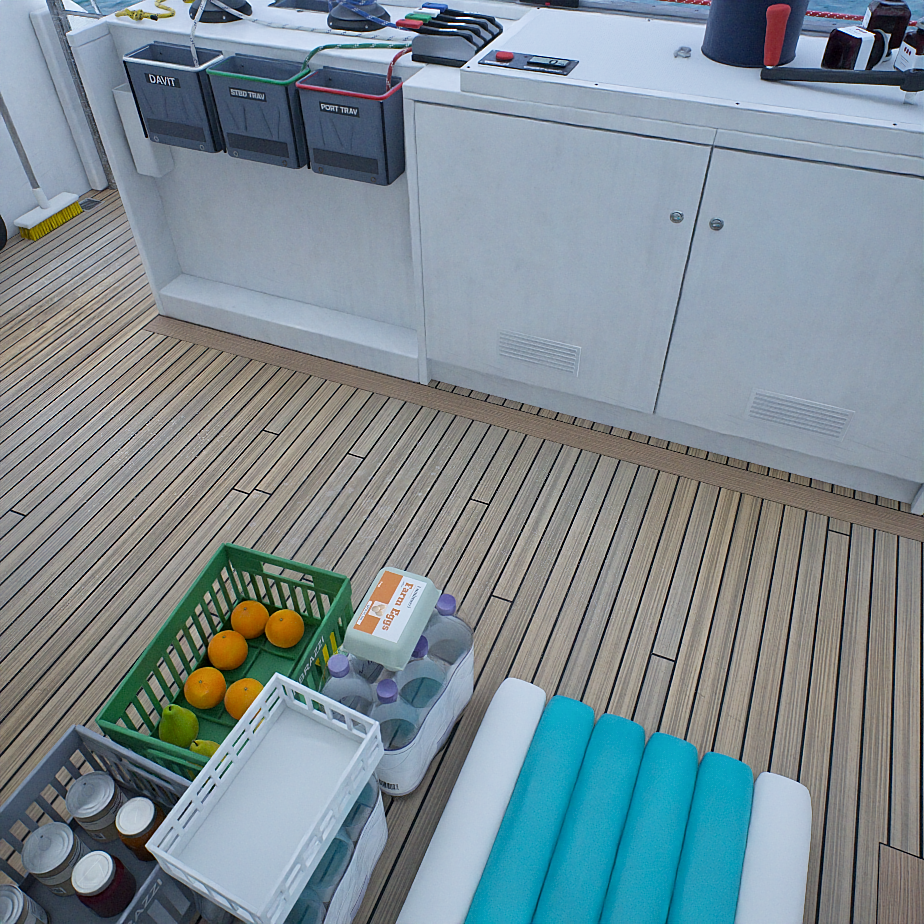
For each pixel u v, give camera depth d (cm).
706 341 175.3
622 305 177.7
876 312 156.1
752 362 174.3
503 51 161.2
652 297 173.4
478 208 175.8
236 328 235.0
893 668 155.1
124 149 211.9
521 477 193.4
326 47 178.2
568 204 166.7
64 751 124.8
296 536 180.4
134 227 223.6
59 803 137.5
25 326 241.0
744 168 148.0
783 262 156.8
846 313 158.6
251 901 97.0
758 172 147.5
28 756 143.6
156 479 193.8
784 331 166.4
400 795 134.7
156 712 149.5
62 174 293.0
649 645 159.2
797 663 156.0
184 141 197.1
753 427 185.6
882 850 131.0
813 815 135.1
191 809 99.9
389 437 204.1
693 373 182.2
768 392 177.3
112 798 126.8
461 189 174.4
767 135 143.3
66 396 216.9
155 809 126.3
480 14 176.8
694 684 152.9
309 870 98.1
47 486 192.3
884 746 143.8
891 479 183.6
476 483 192.0
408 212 198.2
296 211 212.1
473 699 150.9
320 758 109.8
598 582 170.5
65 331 239.0
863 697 150.7
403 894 126.6
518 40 169.0
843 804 136.4
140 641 160.7
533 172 165.1
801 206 148.4
